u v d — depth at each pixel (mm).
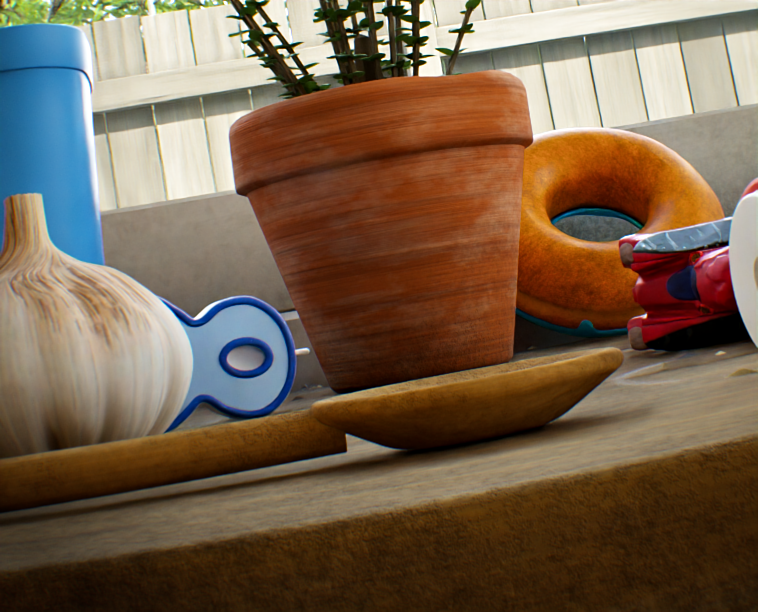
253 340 415
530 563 169
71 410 268
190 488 234
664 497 171
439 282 459
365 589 166
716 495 172
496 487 173
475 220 464
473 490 174
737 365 292
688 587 170
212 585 164
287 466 247
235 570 165
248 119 469
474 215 464
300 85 489
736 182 653
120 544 174
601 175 580
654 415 224
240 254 624
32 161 332
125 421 276
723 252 354
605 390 294
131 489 226
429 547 168
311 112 453
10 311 272
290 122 456
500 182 472
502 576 168
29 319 271
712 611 170
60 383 267
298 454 231
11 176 330
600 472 172
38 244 293
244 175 473
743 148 655
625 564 170
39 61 334
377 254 456
